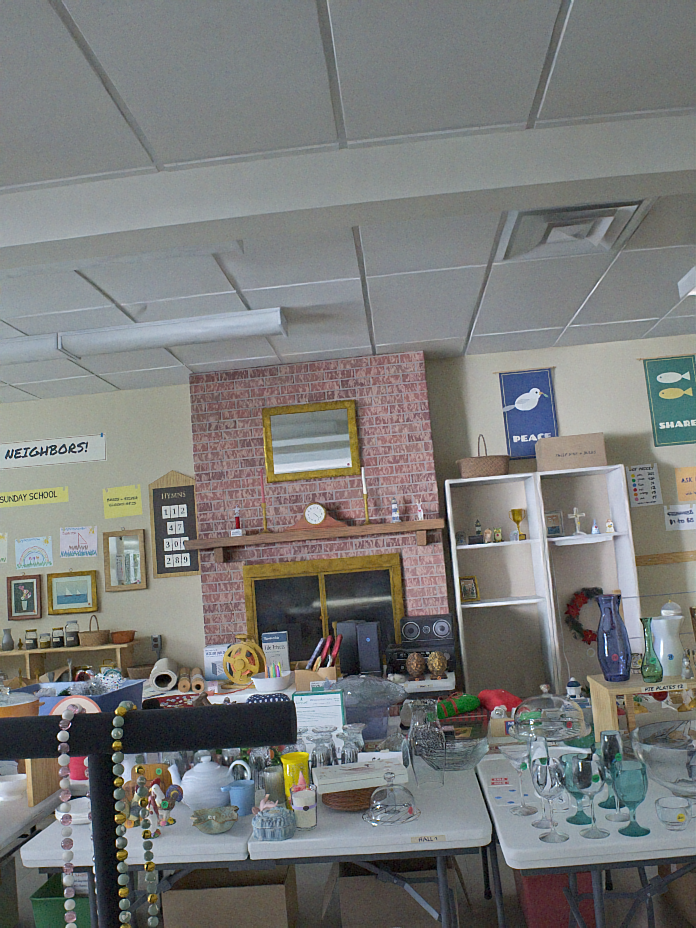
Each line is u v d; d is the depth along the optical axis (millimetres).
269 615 5160
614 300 4289
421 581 4845
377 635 4087
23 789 2352
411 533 4883
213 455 5037
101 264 2996
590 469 4762
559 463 4825
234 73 2021
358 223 2594
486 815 1900
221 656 4659
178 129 2263
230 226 2532
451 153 2435
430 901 2638
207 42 1886
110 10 1739
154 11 1758
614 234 3310
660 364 5161
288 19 1829
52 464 5421
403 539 4881
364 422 4986
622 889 2950
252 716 552
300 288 3706
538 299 4171
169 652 5211
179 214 2482
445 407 5256
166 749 557
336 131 2354
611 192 2499
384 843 1823
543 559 4719
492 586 5088
